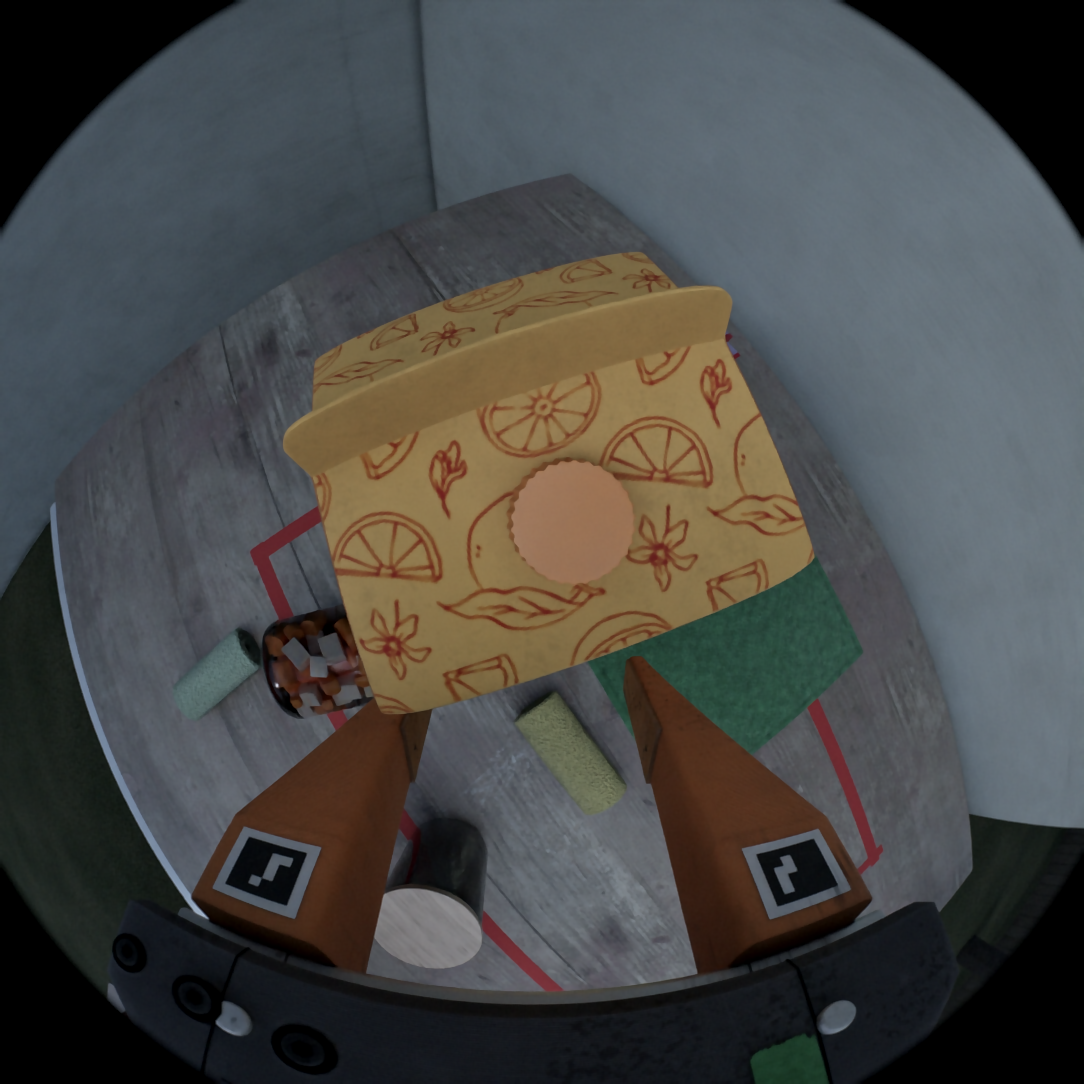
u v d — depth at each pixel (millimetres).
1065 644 304
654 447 78
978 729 543
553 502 70
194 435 593
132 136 411
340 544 78
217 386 613
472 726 538
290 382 619
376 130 1083
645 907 492
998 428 357
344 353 99
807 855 54
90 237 622
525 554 70
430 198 1566
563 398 76
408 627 80
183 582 545
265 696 524
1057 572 312
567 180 756
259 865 50
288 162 1005
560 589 80
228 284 1335
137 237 811
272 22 344
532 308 91
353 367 93
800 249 516
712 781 77
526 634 80
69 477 560
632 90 508
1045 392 250
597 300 88
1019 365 276
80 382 1074
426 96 1014
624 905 492
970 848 502
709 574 80
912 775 544
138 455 579
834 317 544
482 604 80
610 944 476
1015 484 360
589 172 788
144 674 509
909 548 627
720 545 80
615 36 403
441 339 91
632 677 127
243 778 495
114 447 579
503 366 68
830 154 340
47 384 906
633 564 80
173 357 1426
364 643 80
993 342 302
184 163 699
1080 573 262
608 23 378
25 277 450
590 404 76
